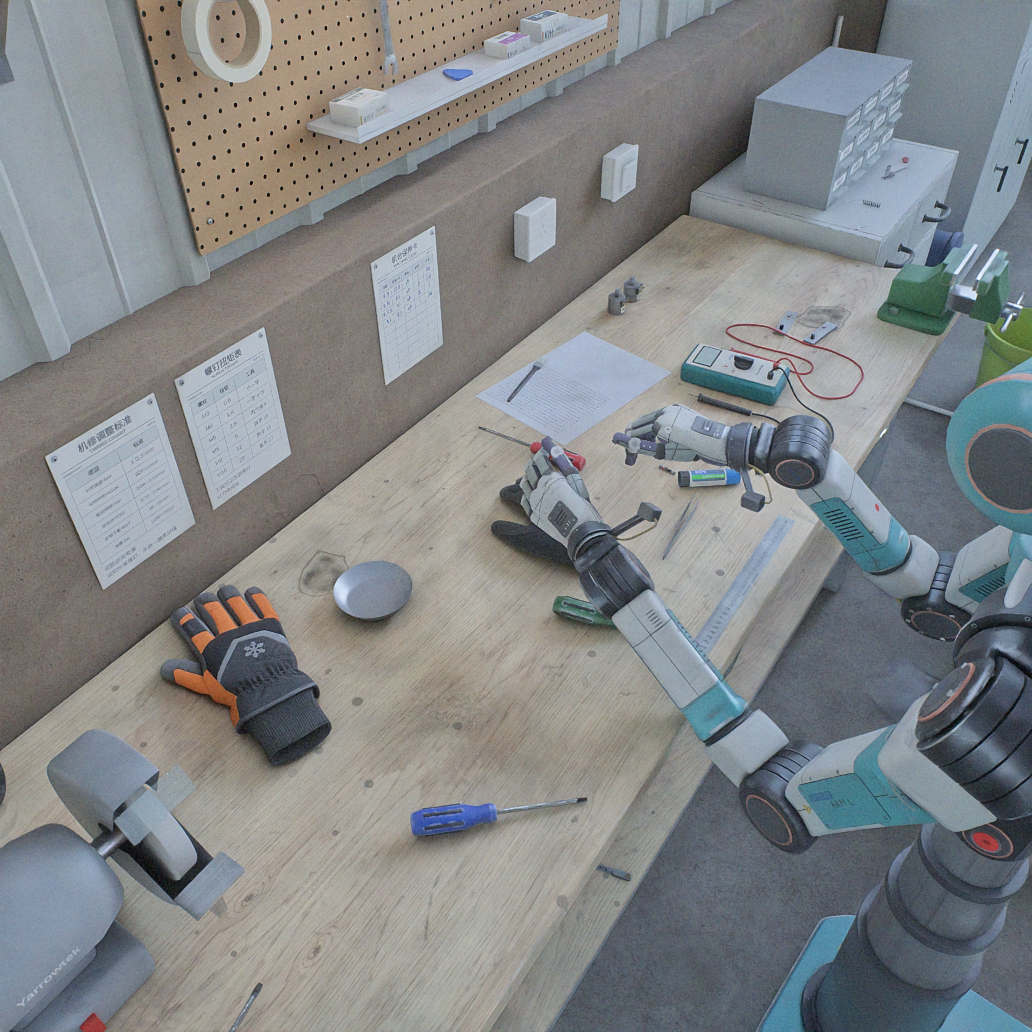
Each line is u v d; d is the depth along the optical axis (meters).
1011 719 0.712
